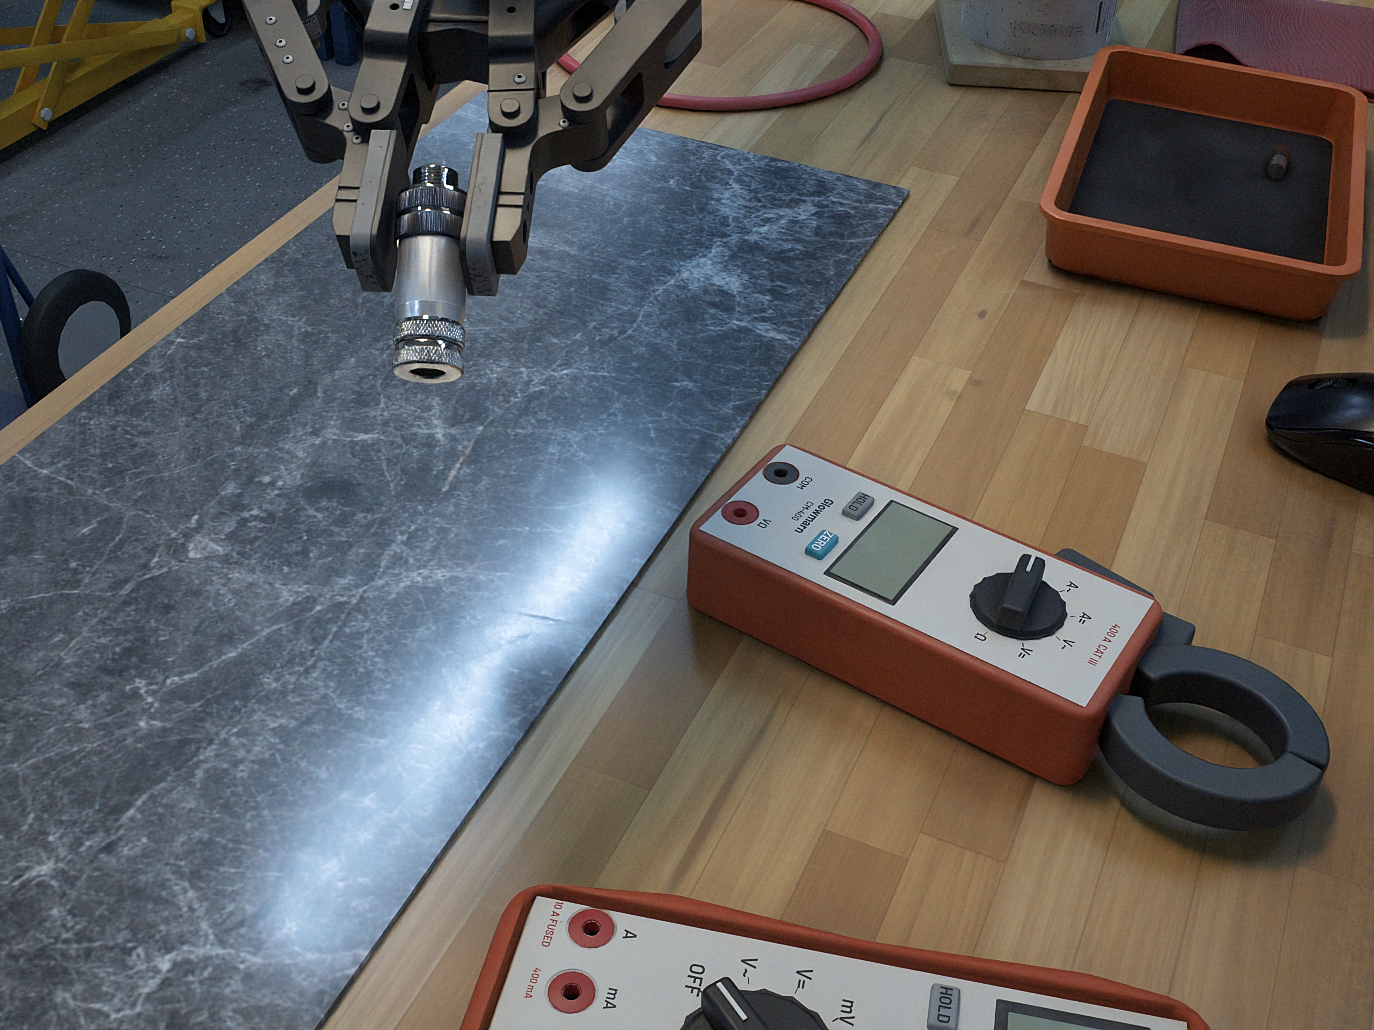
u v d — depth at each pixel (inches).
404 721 20.46
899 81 36.37
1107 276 29.51
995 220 31.43
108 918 17.95
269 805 19.31
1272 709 19.86
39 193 106.24
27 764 19.67
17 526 23.17
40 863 18.51
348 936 17.89
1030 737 19.83
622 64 15.95
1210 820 18.98
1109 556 23.61
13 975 17.32
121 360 26.74
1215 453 25.68
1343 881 19.05
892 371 27.20
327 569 22.67
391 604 22.15
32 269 98.70
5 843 18.72
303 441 24.97
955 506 24.41
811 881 18.84
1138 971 17.98
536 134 15.79
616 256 29.66
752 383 26.59
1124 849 19.34
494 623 21.92
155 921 17.95
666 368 26.86
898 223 31.20
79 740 20.01
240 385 26.09
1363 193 30.01
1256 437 26.06
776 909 18.51
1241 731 20.93
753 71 36.52
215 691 20.75
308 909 18.16
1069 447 25.68
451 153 32.67
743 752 20.38
